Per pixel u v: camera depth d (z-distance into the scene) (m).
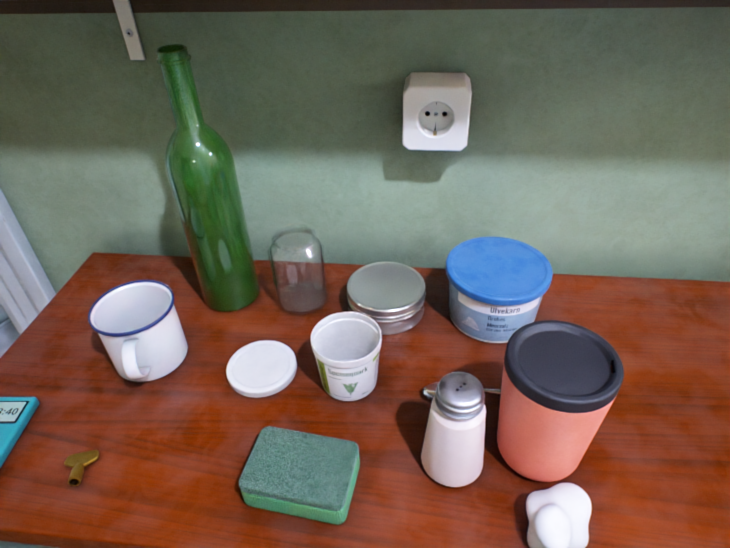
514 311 0.577
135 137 0.687
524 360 0.426
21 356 0.625
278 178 0.700
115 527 0.460
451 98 0.559
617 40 0.548
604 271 0.730
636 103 0.585
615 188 0.651
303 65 0.603
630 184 0.646
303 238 0.757
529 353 0.432
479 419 0.434
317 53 0.593
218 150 0.685
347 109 0.629
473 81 0.591
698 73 0.558
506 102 0.601
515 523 0.450
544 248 0.718
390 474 0.490
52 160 0.725
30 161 0.731
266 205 0.729
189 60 0.615
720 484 0.471
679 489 0.469
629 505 0.459
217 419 0.545
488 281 0.585
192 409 0.556
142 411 0.556
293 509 0.453
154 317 0.632
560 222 0.690
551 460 0.443
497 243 0.641
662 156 0.619
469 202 0.688
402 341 0.622
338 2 0.557
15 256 0.821
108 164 0.718
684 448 0.500
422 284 0.642
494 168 0.654
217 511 0.468
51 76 0.648
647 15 0.530
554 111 0.601
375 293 0.633
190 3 0.575
